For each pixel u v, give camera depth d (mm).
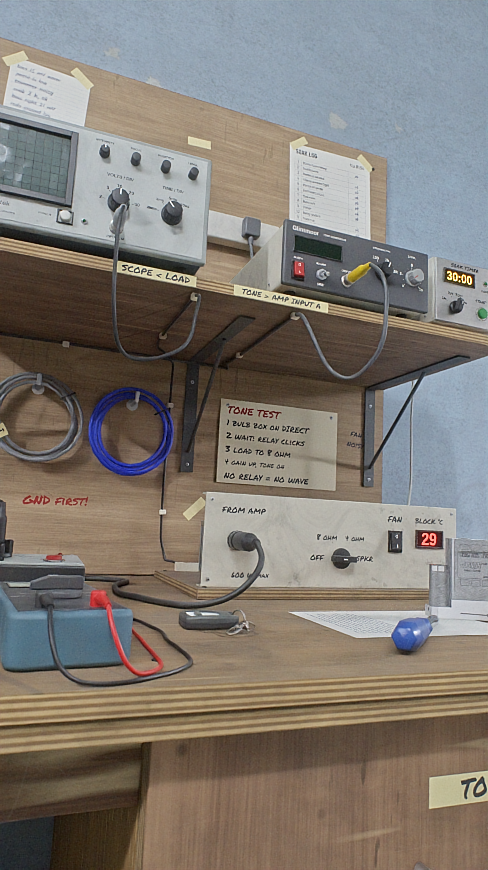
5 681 394
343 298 926
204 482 1207
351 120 1481
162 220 808
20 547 1066
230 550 887
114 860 497
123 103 1242
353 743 487
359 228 1425
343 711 452
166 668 449
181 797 432
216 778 443
